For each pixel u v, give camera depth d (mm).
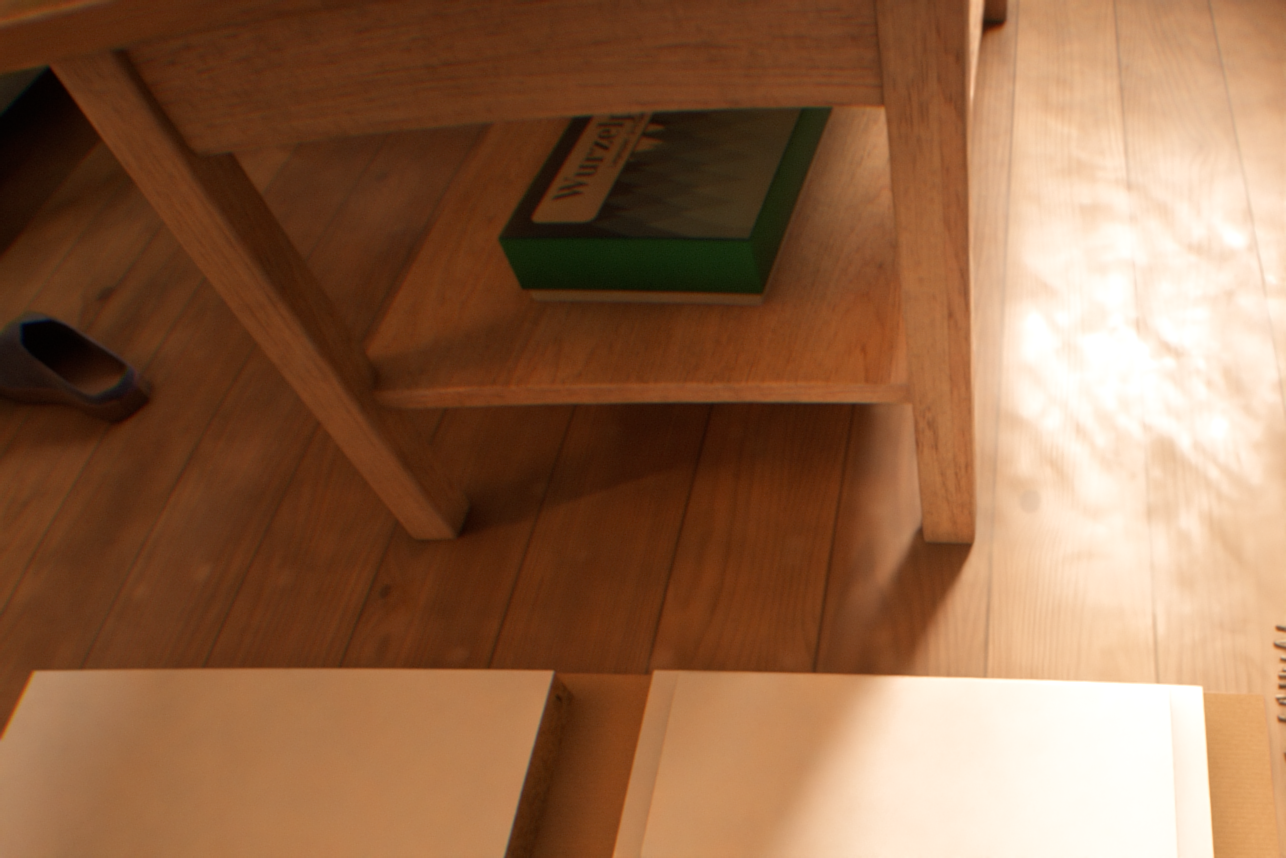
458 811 614
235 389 850
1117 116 1023
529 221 624
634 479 787
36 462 821
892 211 709
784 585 739
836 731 617
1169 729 617
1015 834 587
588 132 672
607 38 410
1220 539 759
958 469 675
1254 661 710
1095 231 928
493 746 634
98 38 347
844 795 598
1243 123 1020
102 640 727
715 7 398
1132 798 597
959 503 709
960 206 485
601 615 729
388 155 1018
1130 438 805
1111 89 1049
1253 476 788
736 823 590
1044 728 618
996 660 710
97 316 914
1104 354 849
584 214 626
